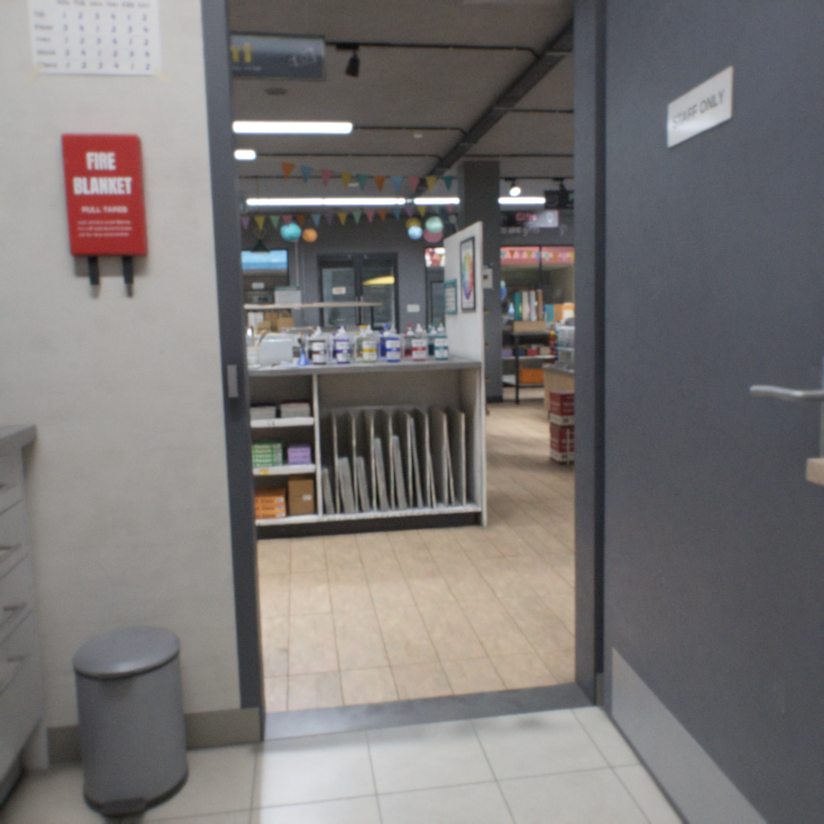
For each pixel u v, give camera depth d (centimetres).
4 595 178.5
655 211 175.0
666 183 168.9
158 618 204.9
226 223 195.5
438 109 703.3
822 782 122.6
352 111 702.2
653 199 175.8
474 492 427.1
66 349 193.6
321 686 243.4
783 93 125.5
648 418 183.4
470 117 735.3
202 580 205.5
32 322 191.7
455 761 200.8
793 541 127.7
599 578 222.1
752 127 134.8
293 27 494.6
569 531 406.0
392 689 240.2
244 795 188.8
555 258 1466.8
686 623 167.9
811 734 124.9
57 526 198.3
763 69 130.8
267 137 794.7
